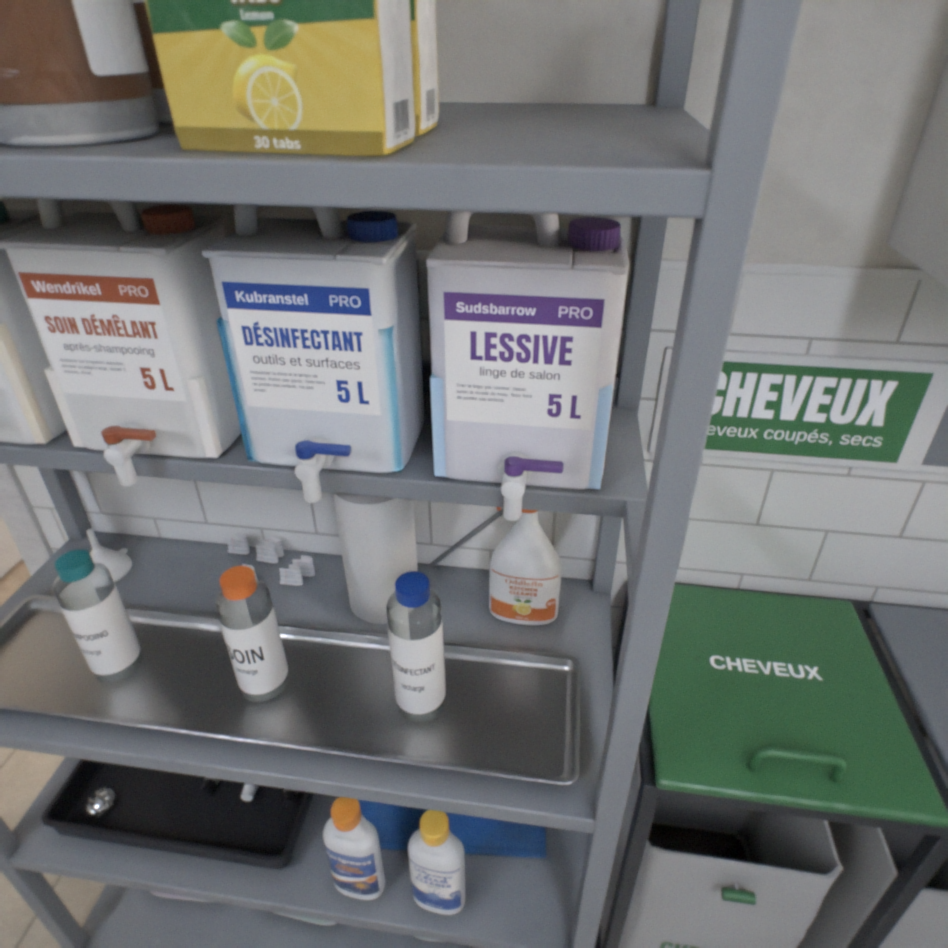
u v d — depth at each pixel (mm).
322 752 823
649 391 889
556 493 716
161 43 409
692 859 926
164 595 1053
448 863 904
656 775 760
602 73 703
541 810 761
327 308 643
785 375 839
